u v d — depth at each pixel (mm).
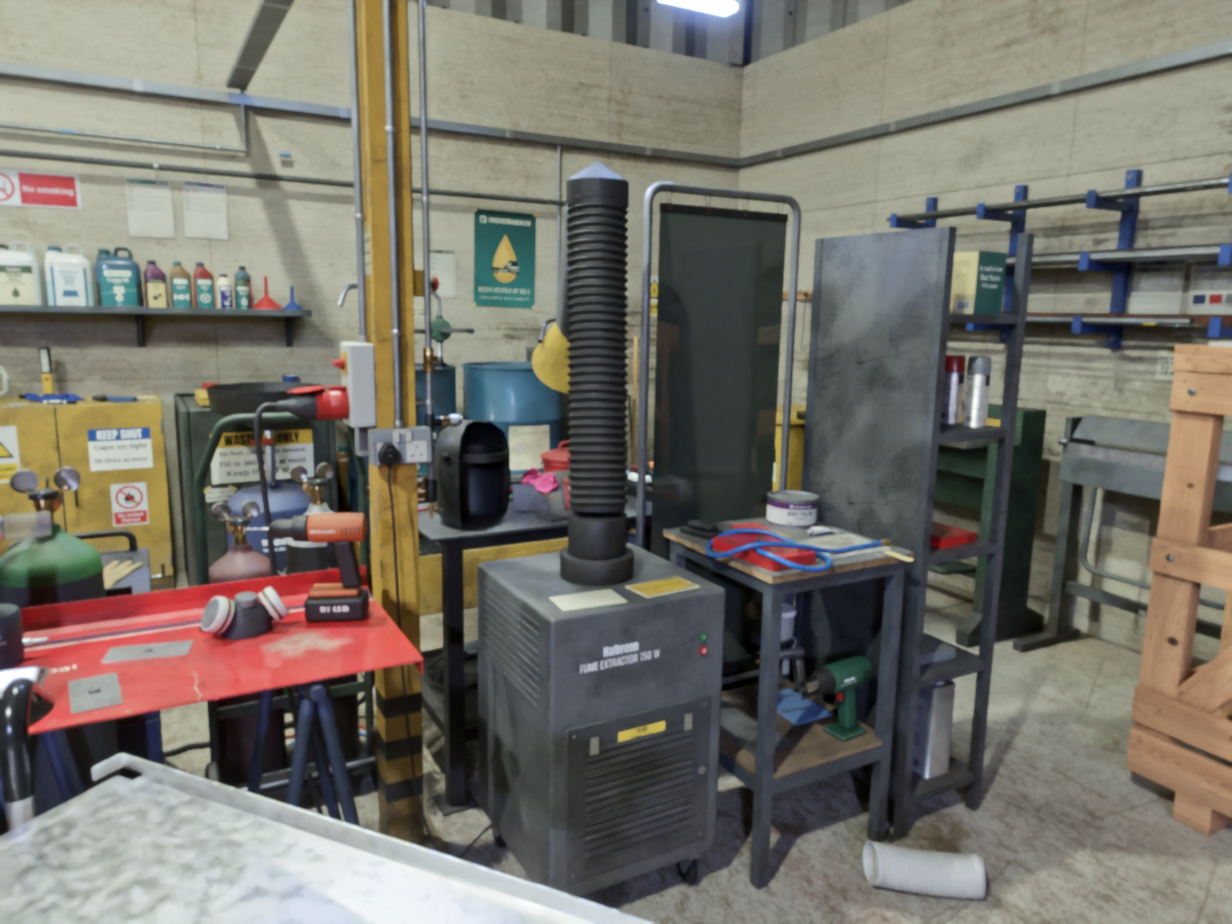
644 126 5798
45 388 4263
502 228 5418
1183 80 3607
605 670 1972
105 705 1475
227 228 4668
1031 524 4002
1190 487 2523
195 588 1915
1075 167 4031
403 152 2048
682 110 5921
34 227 4262
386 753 2265
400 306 2100
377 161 2022
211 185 4600
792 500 2533
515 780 2137
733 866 2343
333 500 4379
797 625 2811
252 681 1581
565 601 1990
